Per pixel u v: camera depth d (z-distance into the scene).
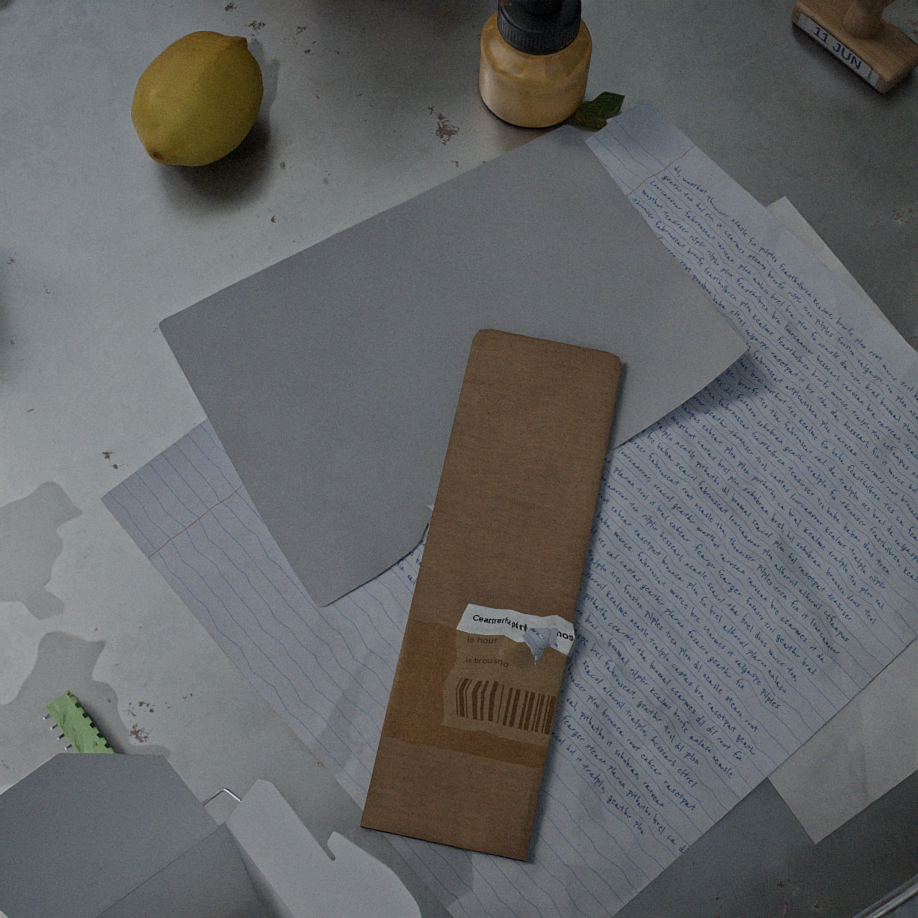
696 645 0.572
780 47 0.683
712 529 0.590
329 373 0.615
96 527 0.590
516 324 0.623
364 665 0.569
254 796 0.443
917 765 0.555
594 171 0.652
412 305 0.627
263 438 0.603
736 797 0.550
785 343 0.622
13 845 0.424
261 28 0.683
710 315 0.617
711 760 0.556
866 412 0.610
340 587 0.579
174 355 0.618
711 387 0.614
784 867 0.542
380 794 0.547
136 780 0.438
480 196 0.648
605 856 0.542
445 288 0.630
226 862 0.489
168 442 0.604
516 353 0.614
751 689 0.566
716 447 0.604
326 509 0.592
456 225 0.642
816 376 0.616
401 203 0.646
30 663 0.568
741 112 0.668
